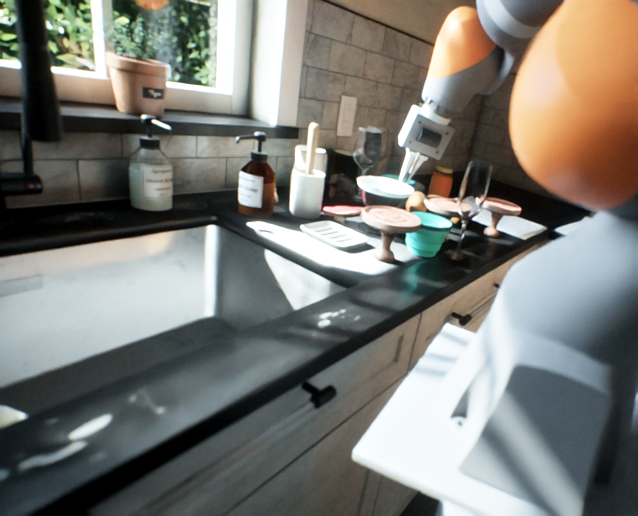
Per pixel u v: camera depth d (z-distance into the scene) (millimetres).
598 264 432
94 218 781
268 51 1089
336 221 1065
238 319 1007
